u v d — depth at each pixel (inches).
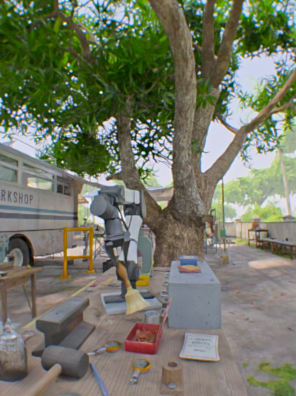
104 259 277.41
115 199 29.25
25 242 196.90
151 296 34.61
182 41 93.40
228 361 18.57
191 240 147.75
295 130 823.01
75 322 24.13
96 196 26.46
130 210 38.33
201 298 25.57
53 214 227.92
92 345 22.03
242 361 65.64
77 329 23.86
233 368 17.48
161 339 23.24
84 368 17.04
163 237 153.09
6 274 65.39
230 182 1023.63
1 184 157.72
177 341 22.70
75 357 16.64
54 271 208.77
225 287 148.81
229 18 132.33
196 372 17.34
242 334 83.42
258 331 84.66
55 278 181.51
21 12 214.55
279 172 805.75
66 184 256.55
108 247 26.05
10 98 229.29
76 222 275.69
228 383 15.63
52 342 19.33
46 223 214.96
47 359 16.82
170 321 25.91
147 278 47.91
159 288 42.29
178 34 91.64
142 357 19.89
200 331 24.72
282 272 181.47
